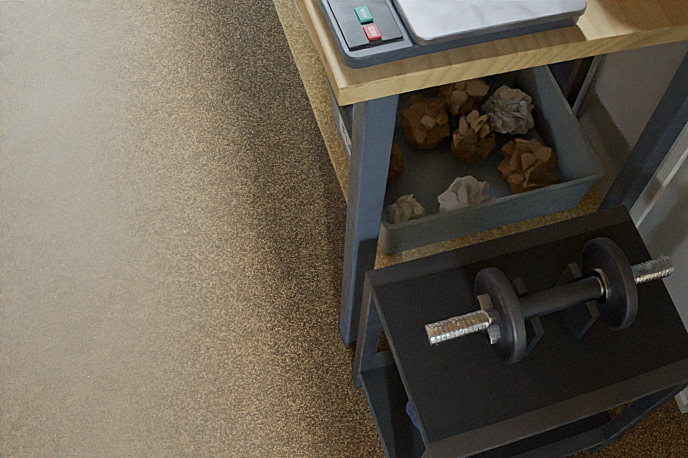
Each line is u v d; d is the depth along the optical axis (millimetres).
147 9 1977
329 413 1506
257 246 1667
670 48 1239
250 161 1764
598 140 1576
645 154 1224
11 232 1671
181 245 1665
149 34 1936
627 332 1084
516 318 940
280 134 1799
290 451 1471
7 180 1732
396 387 1428
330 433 1488
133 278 1627
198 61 1896
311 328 1586
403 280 1117
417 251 1435
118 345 1559
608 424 1363
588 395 1043
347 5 812
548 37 838
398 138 1544
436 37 778
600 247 1006
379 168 1014
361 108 907
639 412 1234
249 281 1630
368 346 1327
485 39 813
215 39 1929
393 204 1425
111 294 1609
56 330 1569
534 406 1033
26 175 1739
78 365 1537
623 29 849
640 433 1493
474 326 982
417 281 1115
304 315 1598
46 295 1604
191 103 1836
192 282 1626
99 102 1835
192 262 1647
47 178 1736
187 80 1868
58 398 1504
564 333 1082
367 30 792
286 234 1681
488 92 1603
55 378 1522
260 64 1893
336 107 1476
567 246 1145
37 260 1641
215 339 1570
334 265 1651
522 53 827
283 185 1737
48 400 1501
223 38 1931
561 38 838
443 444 1011
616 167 1533
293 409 1509
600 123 1548
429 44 784
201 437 1478
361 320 1261
